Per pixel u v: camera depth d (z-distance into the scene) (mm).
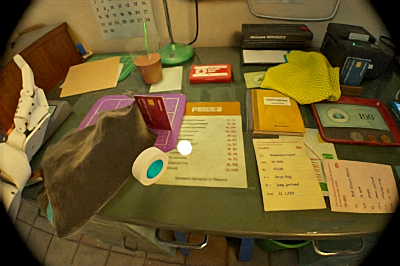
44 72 570
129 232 453
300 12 533
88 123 408
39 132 263
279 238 243
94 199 260
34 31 627
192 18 593
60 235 236
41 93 295
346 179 265
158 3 568
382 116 342
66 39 650
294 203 252
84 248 884
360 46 393
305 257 677
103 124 296
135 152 306
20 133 217
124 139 297
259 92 415
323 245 556
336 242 483
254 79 468
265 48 565
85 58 656
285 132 336
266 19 565
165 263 826
